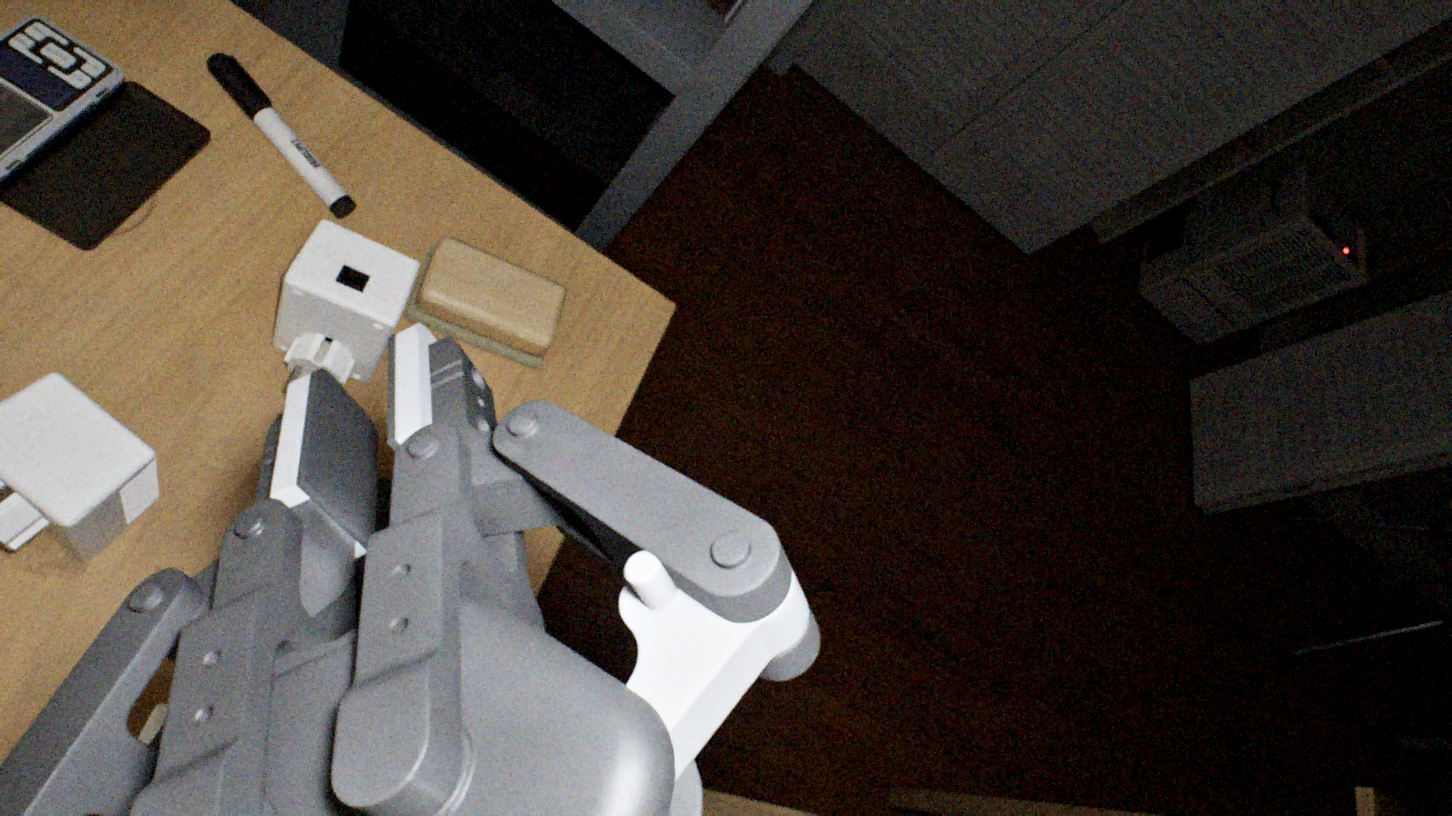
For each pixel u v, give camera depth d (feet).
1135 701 6.747
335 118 2.019
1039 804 4.364
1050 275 8.110
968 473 6.635
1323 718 7.991
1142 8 5.815
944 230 7.501
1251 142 7.459
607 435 0.419
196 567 1.583
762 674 0.383
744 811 2.293
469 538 0.414
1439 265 8.521
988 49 6.490
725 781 4.798
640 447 5.228
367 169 2.018
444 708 0.321
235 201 1.838
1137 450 7.889
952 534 6.331
